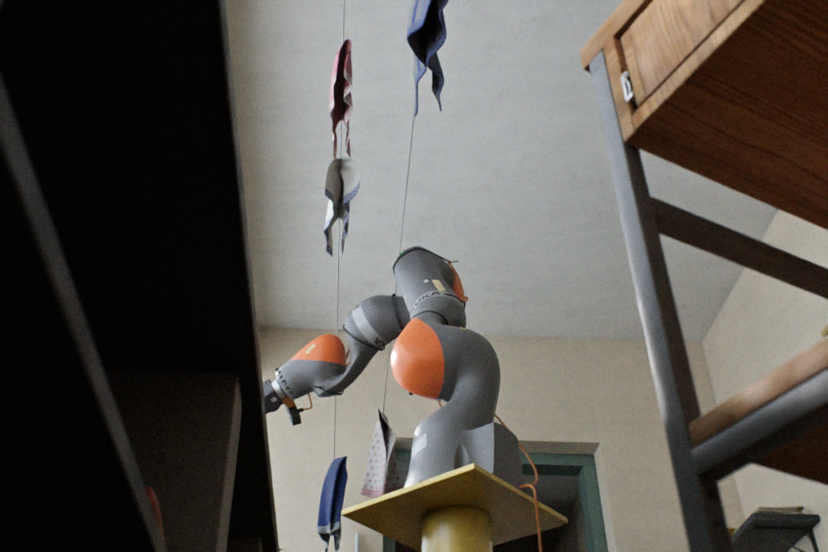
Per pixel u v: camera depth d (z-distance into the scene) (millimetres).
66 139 1030
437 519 1823
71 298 563
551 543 7915
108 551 849
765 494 3982
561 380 4566
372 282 4355
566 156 3701
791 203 1015
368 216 3984
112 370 1402
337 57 2056
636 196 900
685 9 908
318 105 3485
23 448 688
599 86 1017
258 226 4035
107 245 1176
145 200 1110
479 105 3487
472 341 2060
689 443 736
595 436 4387
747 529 3582
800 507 3576
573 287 4390
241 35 3230
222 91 976
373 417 4375
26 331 567
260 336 4613
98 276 1227
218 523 1266
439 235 4086
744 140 940
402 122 3555
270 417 4341
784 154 956
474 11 3153
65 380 612
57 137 1028
